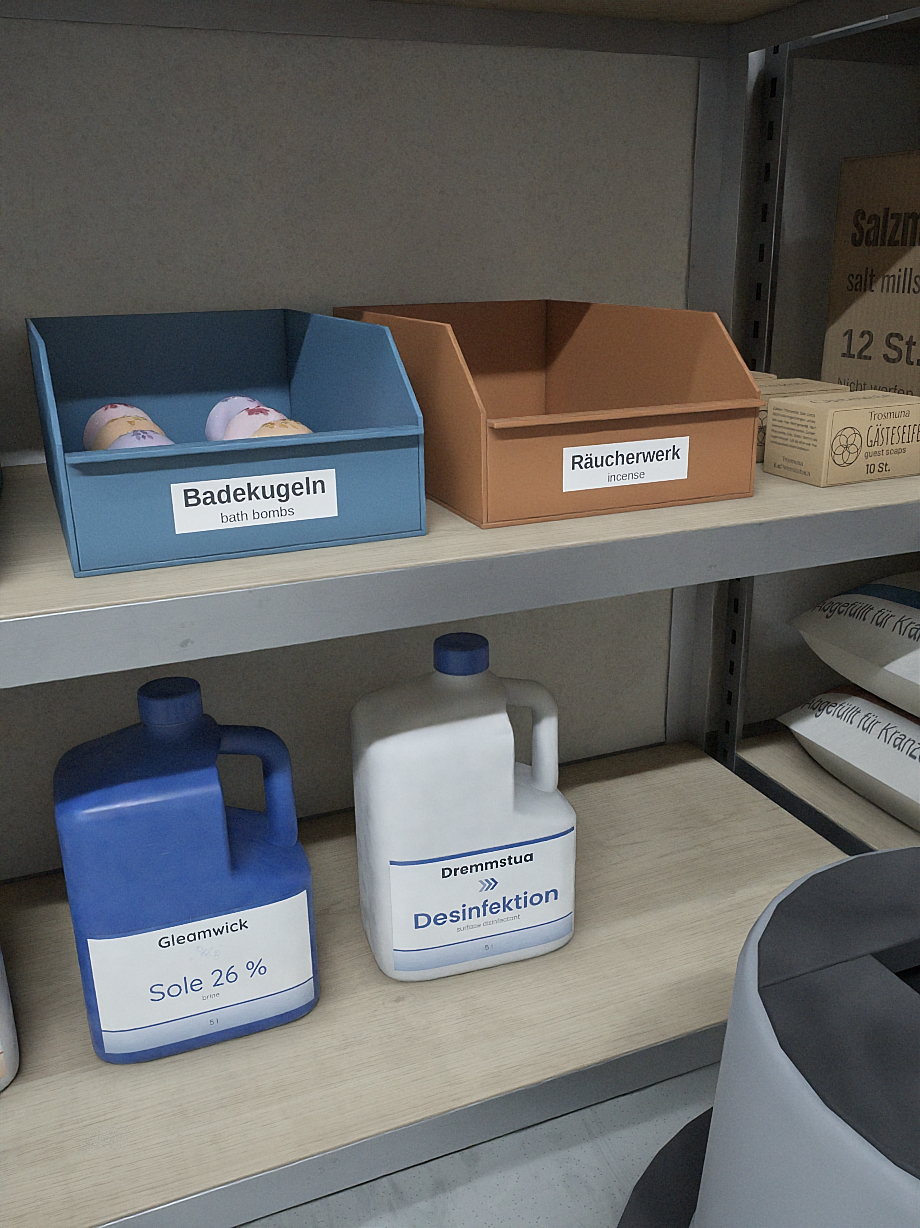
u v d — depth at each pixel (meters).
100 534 0.613
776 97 1.078
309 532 0.662
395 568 0.631
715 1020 0.860
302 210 0.988
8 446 0.953
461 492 0.732
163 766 0.777
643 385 0.895
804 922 0.490
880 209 1.030
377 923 0.904
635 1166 0.846
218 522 0.637
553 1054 0.827
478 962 0.917
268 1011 0.847
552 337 1.035
